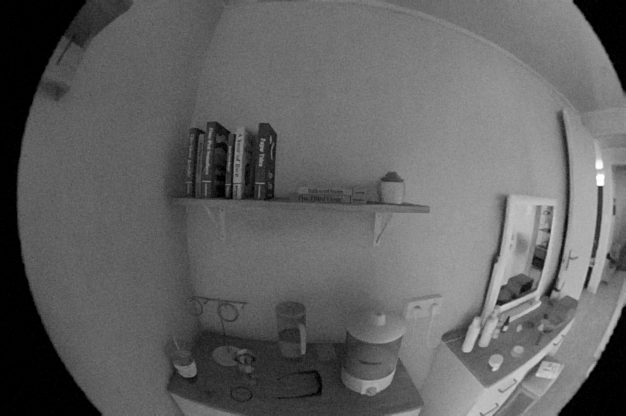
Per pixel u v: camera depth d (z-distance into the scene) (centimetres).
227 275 78.7
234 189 61.2
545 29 42.2
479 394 45.5
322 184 80.1
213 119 75.6
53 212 13.7
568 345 70.5
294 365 65.6
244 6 73.2
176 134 64.8
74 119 17.6
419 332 86.7
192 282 77.5
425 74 81.5
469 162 84.7
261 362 64.7
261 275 79.8
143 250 47.9
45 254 9.0
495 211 87.1
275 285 80.4
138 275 43.8
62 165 16.3
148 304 45.8
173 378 42.1
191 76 66.4
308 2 75.7
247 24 74.2
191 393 39.0
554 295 77.1
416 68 81.0
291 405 45.4
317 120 78.9
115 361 21.5
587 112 82.2
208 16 62.3
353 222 81.6
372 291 83.5
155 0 27.1
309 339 82.5
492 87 84.8
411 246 83.9
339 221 81.2
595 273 123.5
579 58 36.0
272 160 70.6
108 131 30.9
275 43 75.9
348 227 81.6
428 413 70.7
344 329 83.5
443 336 84.6
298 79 77.6
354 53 78.7
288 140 78.5
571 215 82.0
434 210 84.1
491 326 67.4
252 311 80.1
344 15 77.4
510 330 72.7
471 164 84.8
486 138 85.2
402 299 84.8
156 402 28.1
